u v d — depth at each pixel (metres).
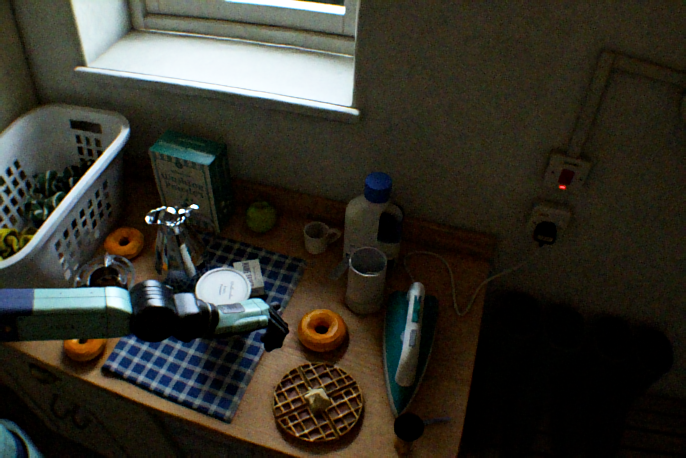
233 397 1.025
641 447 1.422
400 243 1.237
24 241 1.157
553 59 0.930
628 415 1.500
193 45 1.323
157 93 1.254
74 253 1.262
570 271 1.286
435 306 1.136
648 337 1.331
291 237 1.340
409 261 1.300
